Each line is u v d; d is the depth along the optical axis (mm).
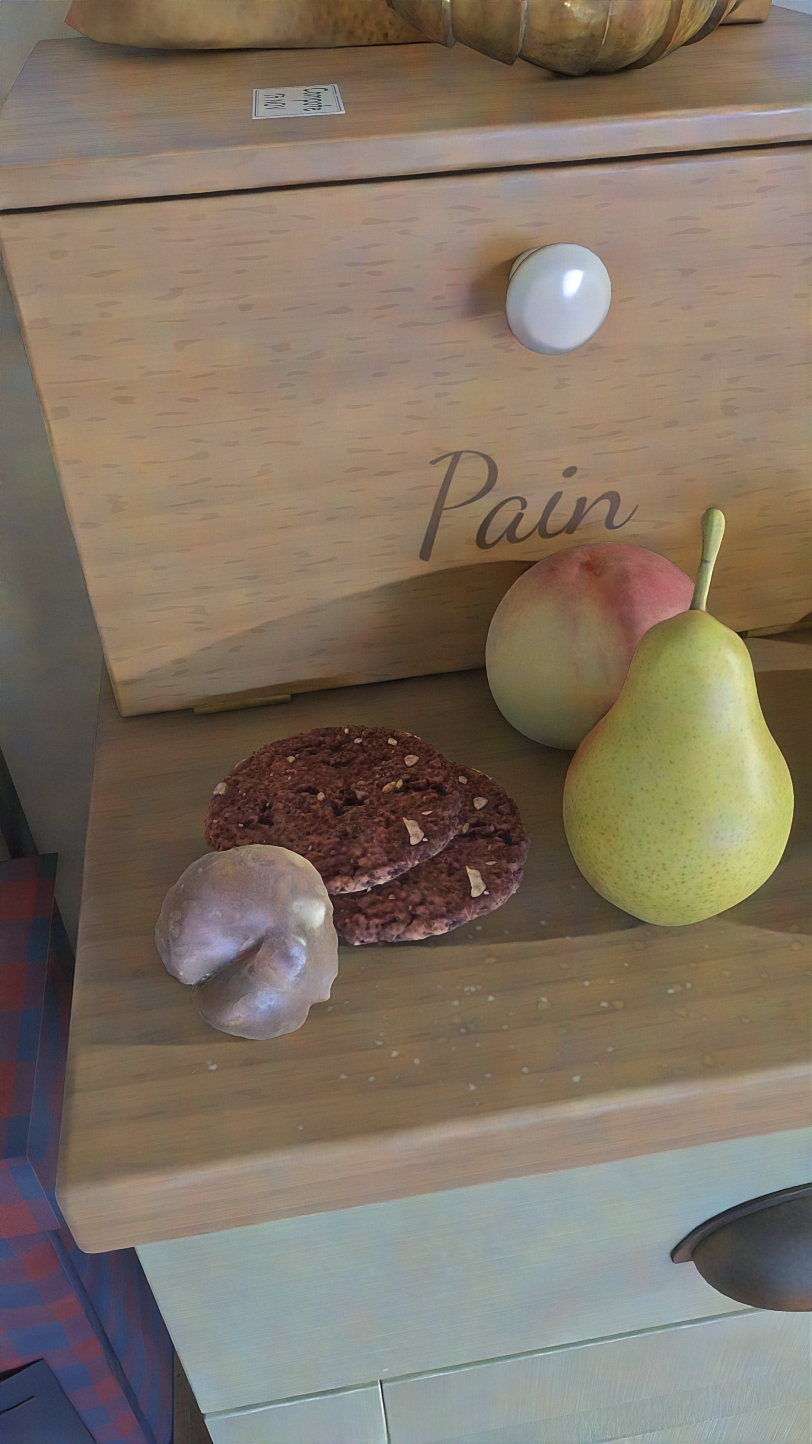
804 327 398
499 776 425
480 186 349
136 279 348
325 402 384
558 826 402
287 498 403
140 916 377
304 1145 309
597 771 337
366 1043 334
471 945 361
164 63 455
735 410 414
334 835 371
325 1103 318
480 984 349
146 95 399
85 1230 310
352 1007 344
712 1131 333
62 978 721
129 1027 341
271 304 360
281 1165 307
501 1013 340
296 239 349
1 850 927
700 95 360
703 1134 333
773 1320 460
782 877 379
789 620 482
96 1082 327
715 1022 335
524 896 377
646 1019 336
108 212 335
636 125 342
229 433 384
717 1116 328
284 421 385
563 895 377
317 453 395
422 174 350
